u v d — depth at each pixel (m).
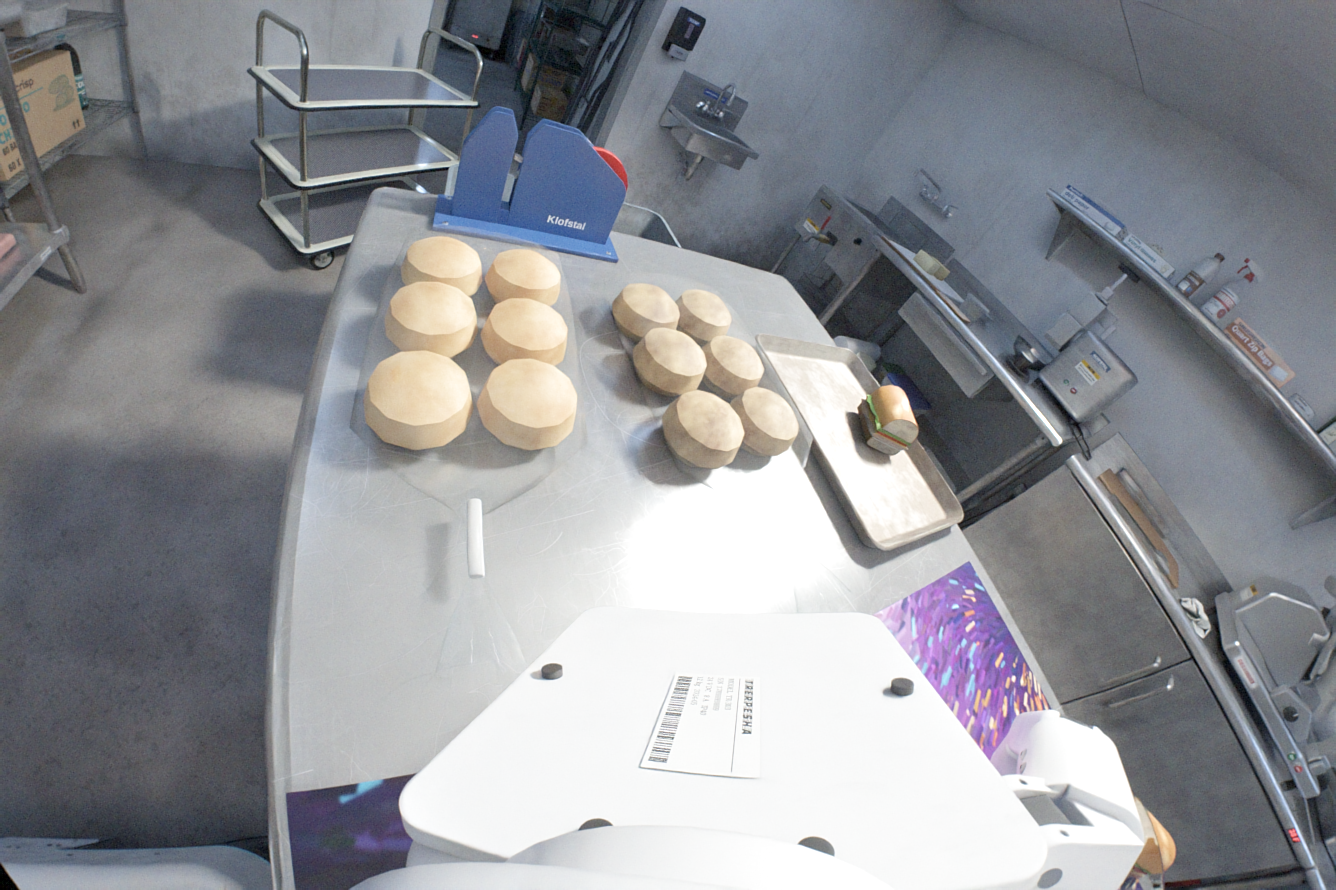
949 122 2.219
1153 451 1.407
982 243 2.107
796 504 0.438
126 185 1.136
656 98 2.067
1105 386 1.341
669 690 0.071
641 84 1.984
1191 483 1.266
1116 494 1.142
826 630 0.095
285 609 0.189
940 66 2.225
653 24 1.753
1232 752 0.648
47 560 0.499
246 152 1.492
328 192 1.491
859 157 2.735
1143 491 1.413
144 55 0.989
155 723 0.481
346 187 1.564
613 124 2.112
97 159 1.114
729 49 1.954
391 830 0.146
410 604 0.227
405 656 0.207
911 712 0.059
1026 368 1.684
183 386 0.902
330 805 0.141
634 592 0.300
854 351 2.253
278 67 1.016
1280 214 0.957
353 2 1.259
